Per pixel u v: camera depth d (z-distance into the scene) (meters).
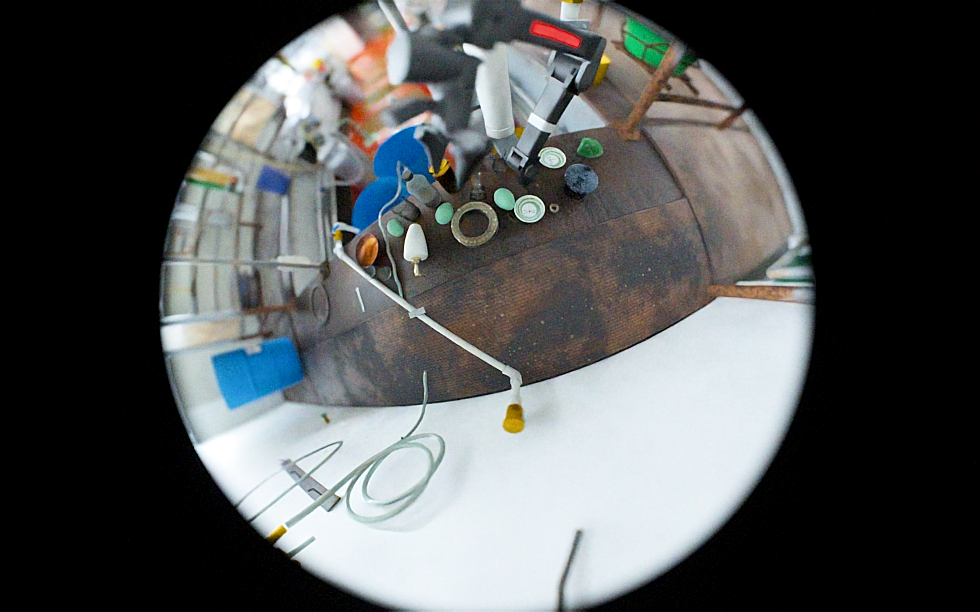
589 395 0.368
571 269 0.475
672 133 0.311
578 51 0.093
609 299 0.458
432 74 0.092
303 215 0.948
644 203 0.414
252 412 0.706
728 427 0.083
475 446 0.338
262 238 0.953
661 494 0.083
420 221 0.571
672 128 0.305
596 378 0.420
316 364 0.779
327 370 0.752
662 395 0.236
